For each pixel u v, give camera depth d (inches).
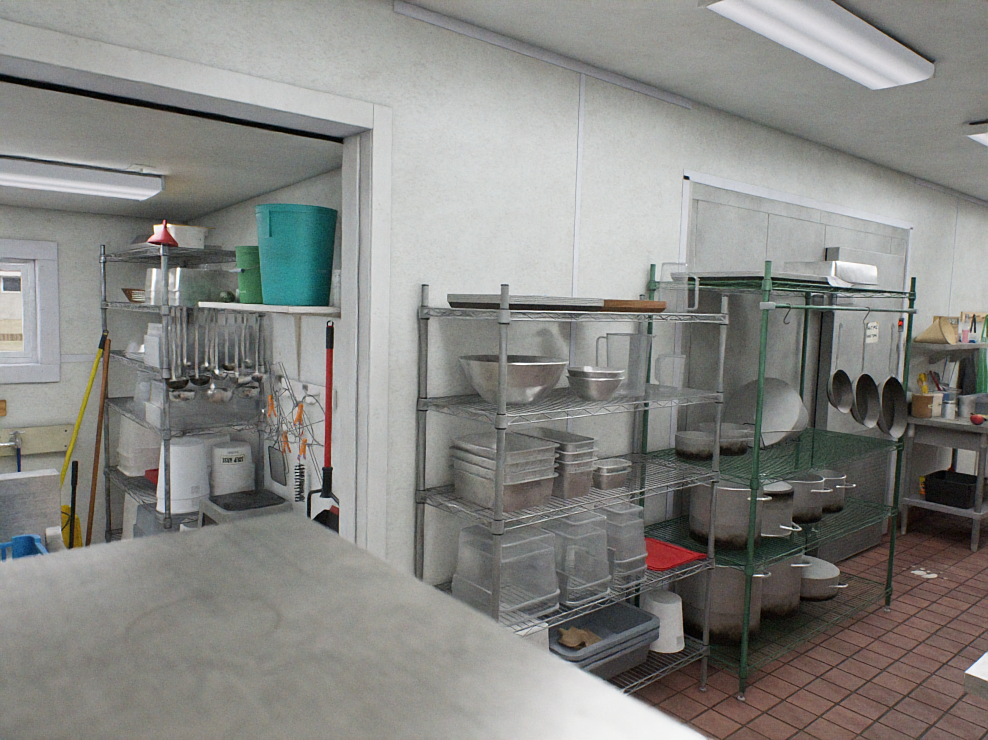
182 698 12.90
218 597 17.27
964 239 229.98
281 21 83.01
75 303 156.87
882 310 137.15
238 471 134.47
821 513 140.44
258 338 133.06
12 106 80.70
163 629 15.54
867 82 112.15
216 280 129.92
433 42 96.39
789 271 144.84
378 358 94.58
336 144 97.31
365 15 89.69
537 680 13.86
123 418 157.82
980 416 193.04
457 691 13.39
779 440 140.08
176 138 94.38
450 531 105.60
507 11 95.03
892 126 147.60
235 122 100.80
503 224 106.95
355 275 94.74
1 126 88.86
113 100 91.04
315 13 85.53
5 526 78.02
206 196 136.91
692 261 137.95
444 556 105.29
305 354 123.49
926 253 211.05
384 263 93.90
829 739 107.57
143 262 162.54
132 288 163.89
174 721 12.20
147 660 14.21
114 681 13.40
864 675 126.92
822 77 118.10
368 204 92.42
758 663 119.27
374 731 12.08
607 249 122.10
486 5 93.30
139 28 73.69
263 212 102.20
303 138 94.23
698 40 103.38
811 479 145.50
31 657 14.20
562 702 13.12
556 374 94.33
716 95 129.66
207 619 16.08
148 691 13.10
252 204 139.12
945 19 93.65
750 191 148.40
